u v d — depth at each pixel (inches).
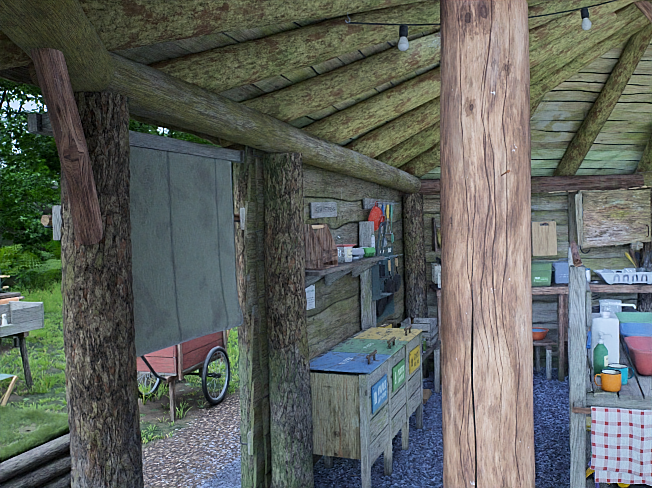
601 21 164.44
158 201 103.45
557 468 152.37
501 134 52.05
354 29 110.11
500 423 52.56
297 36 106.80
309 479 131.67
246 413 134.34
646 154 232.36
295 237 128.60
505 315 52.48
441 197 55.91
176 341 105.79
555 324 248.40
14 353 304.04
